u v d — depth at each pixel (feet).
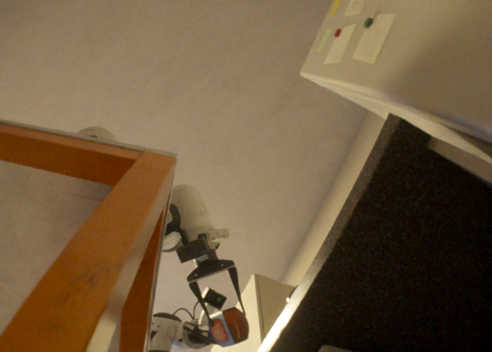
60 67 6.832
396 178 1.504
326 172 7.567
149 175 1.233
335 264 1.611
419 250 1.606
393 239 1.585
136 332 1.604
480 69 1.080
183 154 7.409
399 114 2.354
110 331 0.666
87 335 0.510
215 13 6.644
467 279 1.668
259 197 7.690
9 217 1.566
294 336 1.721
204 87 7.047
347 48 2.728
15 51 6.676
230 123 7.255
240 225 7.856
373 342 1.754
